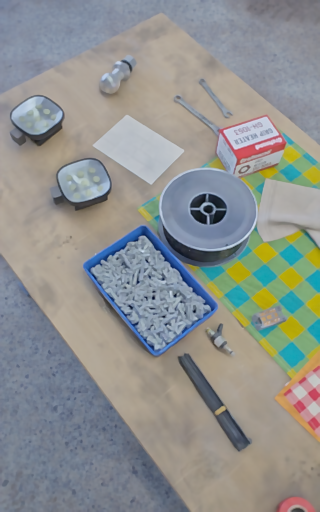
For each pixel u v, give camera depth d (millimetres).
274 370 913
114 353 923
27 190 1086
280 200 1081
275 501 813
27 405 1727
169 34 1322
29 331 1849
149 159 1129
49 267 1002
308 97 2414
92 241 1030
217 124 1181
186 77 1251
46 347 1822
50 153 1134
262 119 1083
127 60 1219
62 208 1066
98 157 1131
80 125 1173
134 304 936
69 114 1188
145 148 1144
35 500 1592
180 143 1153
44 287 981
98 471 1634
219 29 2627
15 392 1746
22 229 1041
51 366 1791
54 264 1005
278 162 1115
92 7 2691
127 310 940
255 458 843
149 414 873
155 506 1589
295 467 838
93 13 2669
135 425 864
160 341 912
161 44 1304
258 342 937
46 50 2534
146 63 1271
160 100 1214
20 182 1096
